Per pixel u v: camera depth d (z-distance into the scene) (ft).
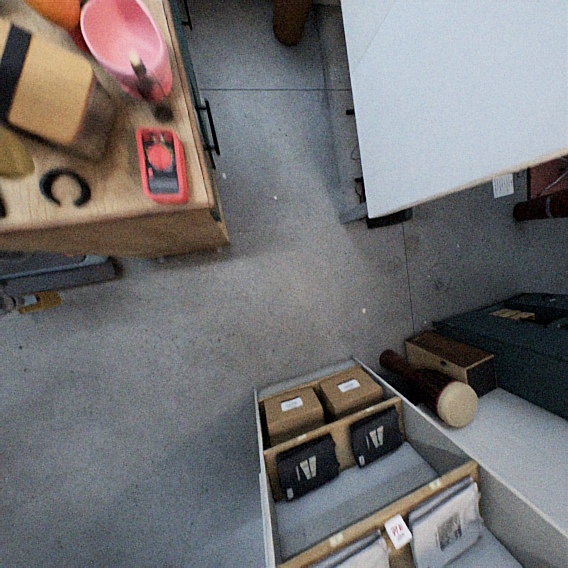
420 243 5.309
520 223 6.165
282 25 3.720
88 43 0.906
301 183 4.388
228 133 3.945
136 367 3.908
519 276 6.363
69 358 3.627
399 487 2.929
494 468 2.980
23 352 3.457
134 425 3.990
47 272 3.092
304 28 4.122
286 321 4.581
